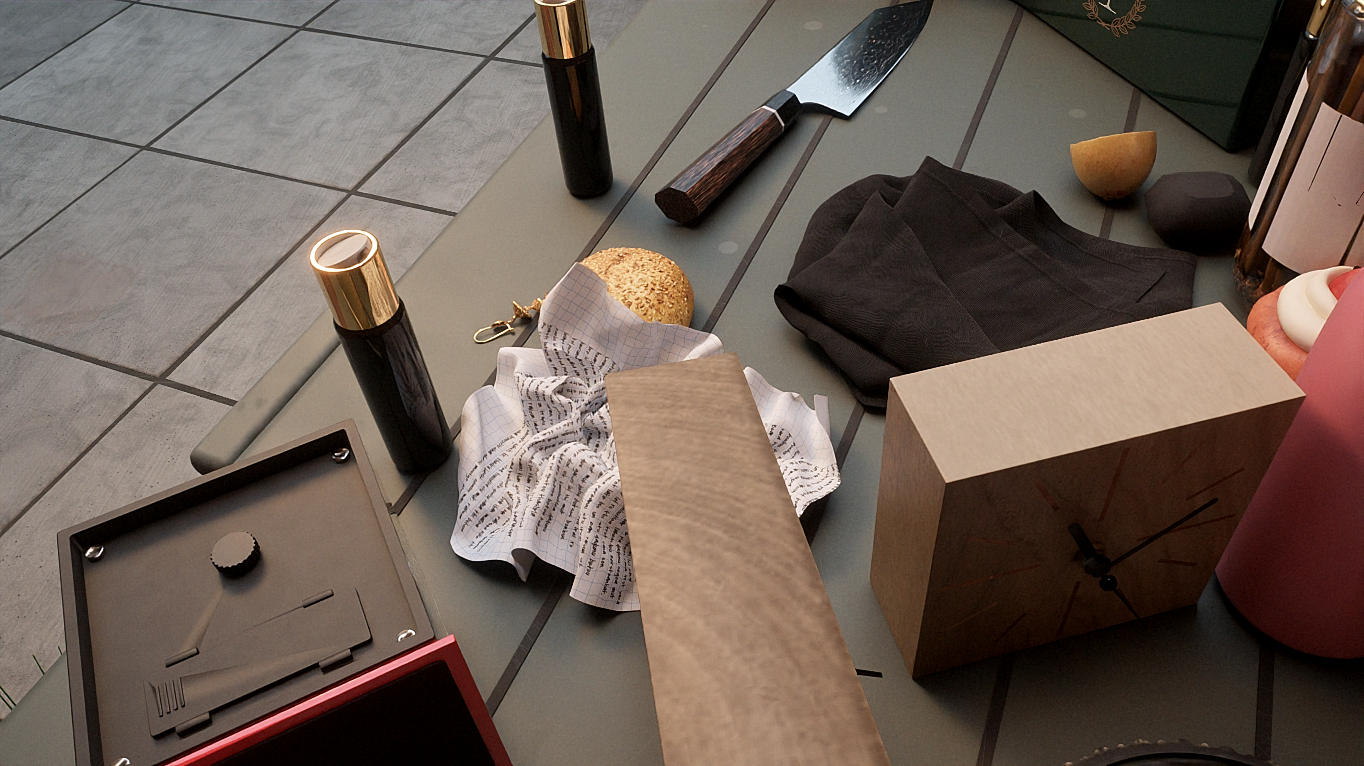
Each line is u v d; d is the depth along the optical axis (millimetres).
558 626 424
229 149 1837
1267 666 389
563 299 496
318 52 2066
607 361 509
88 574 324
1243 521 386
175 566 324
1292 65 539
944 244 542
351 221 1660
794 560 243
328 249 414
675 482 272
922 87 688
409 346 438
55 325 1531
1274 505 364
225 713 288
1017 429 322
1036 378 336
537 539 421
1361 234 448
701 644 224
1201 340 343
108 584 321
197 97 1975
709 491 267
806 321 514
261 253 1617
